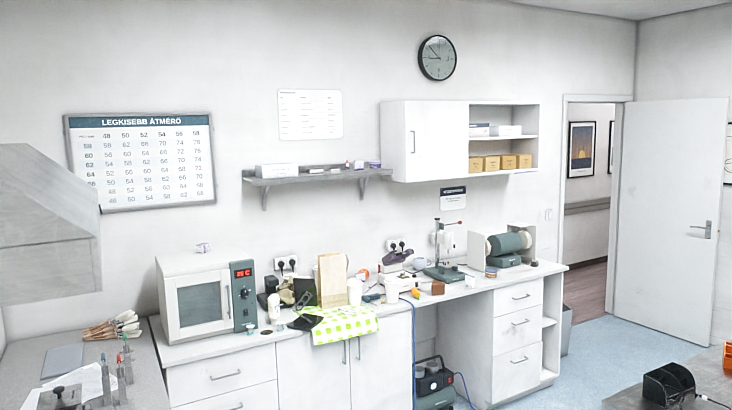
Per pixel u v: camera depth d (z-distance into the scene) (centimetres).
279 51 280.5
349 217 315.4
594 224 633.3
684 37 403.1
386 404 270.4
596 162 620.9
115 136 243.4
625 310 458.8
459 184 357.0
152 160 253.1
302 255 302.3
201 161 265.2
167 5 249.1
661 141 415.5
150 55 248.0
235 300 233.9
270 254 292.0
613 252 468.0
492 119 363.2
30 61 223.7
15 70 221.3
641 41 435.4
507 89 369.4
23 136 225.7
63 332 241.6
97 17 234.7
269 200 287.8
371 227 324.4
